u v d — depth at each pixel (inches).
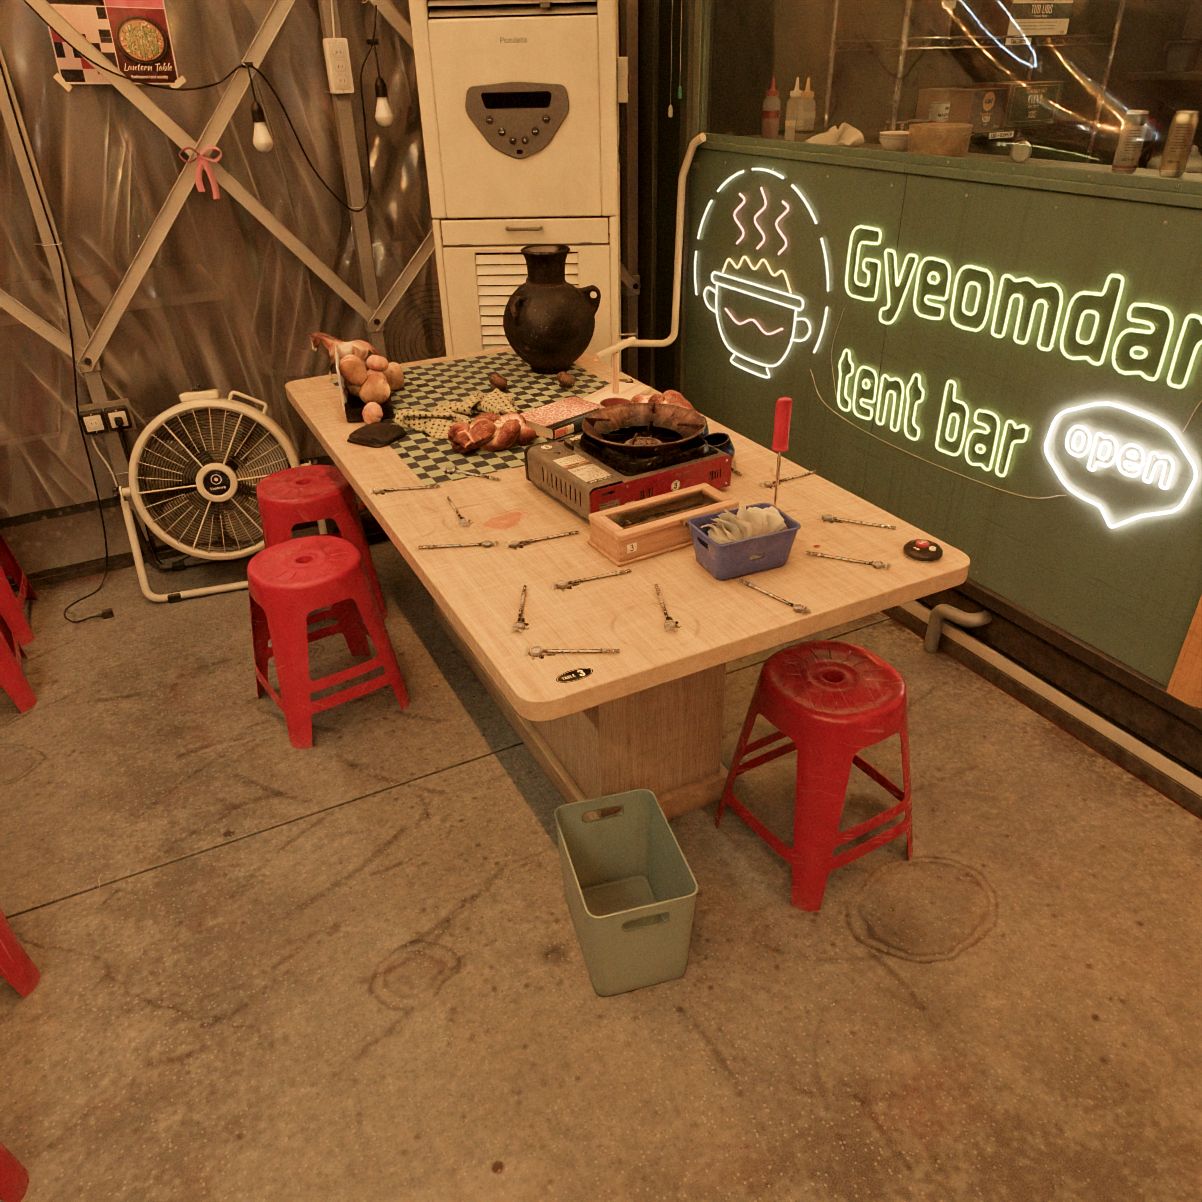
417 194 184.04
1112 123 182.60
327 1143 61.78
